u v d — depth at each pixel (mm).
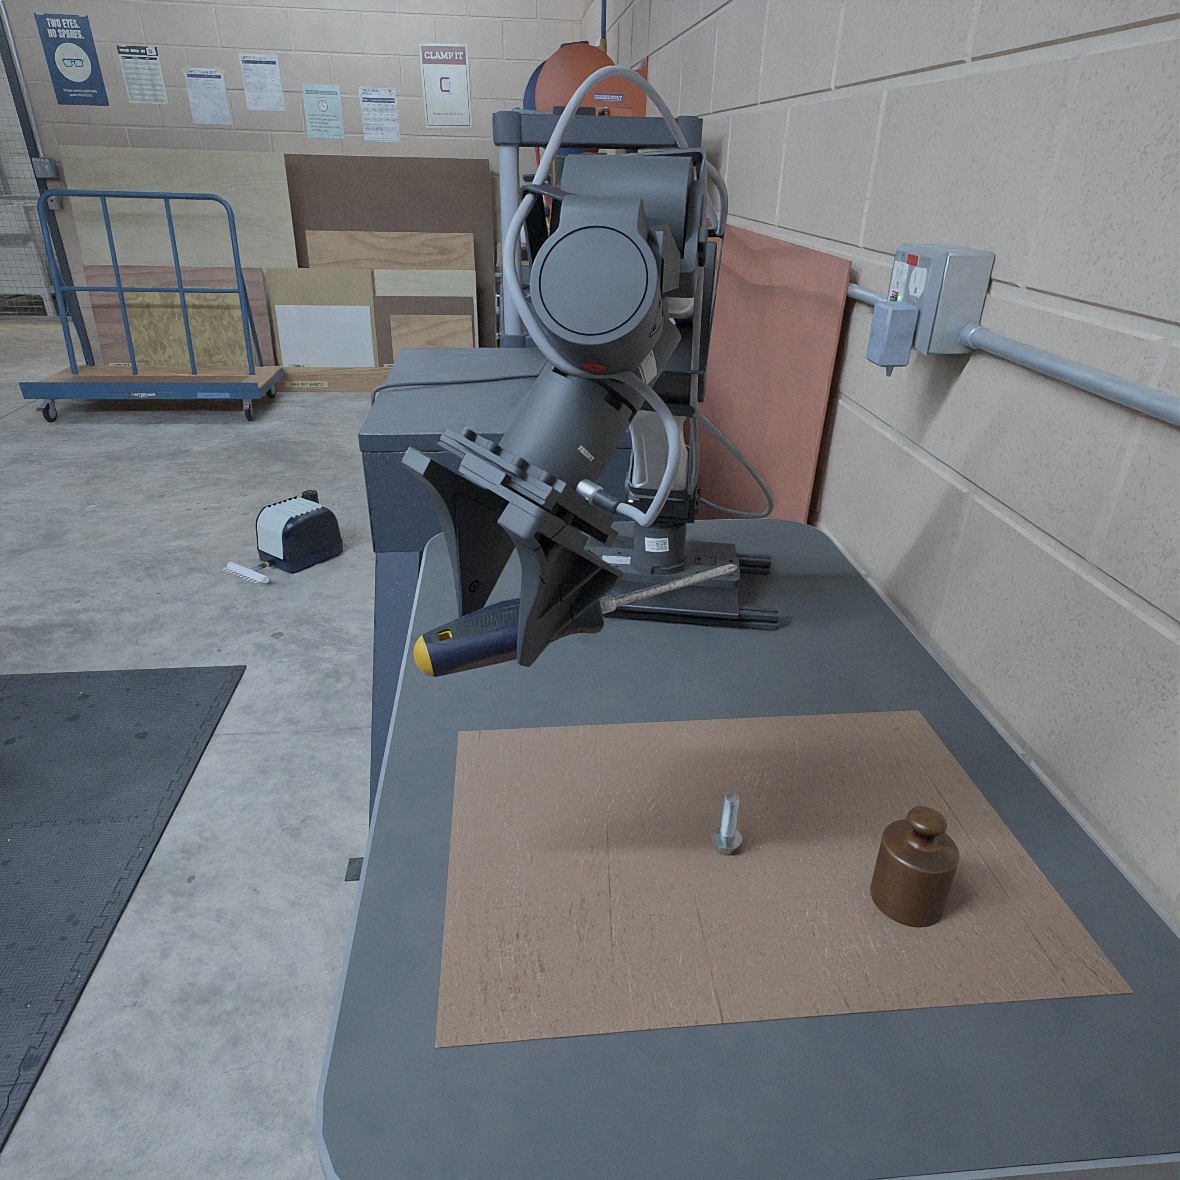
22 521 3317
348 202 5121
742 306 1661
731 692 838
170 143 4994
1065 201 748
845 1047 505
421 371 1616
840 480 1264
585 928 577
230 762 2038
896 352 894
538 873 620
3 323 6911
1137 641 676
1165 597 646
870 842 655
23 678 2329
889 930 581
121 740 2093
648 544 979
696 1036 509
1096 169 709
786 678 862
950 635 961
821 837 659
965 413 916
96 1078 1348
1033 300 801
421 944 564
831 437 1305
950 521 953
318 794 1942
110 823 1837
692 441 772
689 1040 507
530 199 426
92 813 1864
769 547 1156
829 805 692
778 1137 458
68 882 1689
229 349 5088
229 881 1708
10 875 1704
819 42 1304
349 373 5166
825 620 974
